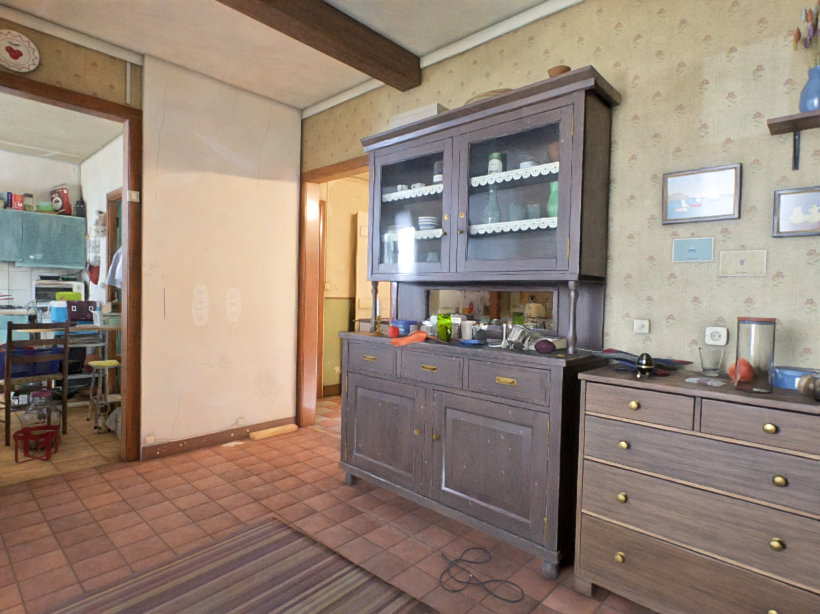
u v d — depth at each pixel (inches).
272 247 143.09
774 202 66.37
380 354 97.81
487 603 66.65
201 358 128.32
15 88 98.89
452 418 84.92
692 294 74.60
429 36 104.44
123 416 118.61
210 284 129.38
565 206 76.41
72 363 159.54
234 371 135.53
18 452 122.02
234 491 101.62
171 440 122.96
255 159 137.85
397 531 86.24
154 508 92.88
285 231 146.22
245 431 138.21
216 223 129.97
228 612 63.07
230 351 134.40
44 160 210.85
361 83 128.66
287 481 107.69
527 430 74.70
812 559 51.26
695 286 74.31
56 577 70.13
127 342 116.51
